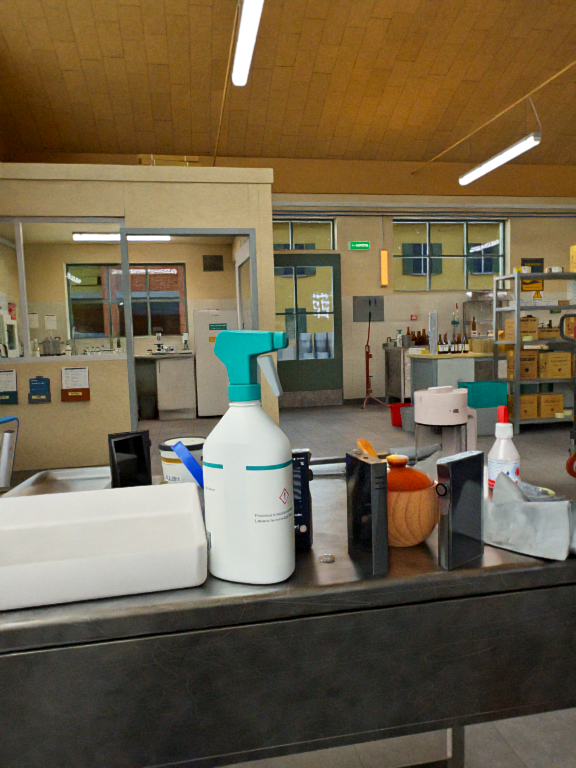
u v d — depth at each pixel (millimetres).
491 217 8714
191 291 7997
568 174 8846
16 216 4643
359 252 8386
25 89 6572
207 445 558
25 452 4786
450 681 573
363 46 6443
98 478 998
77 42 6052
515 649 584
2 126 7039
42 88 6582
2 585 506
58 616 501
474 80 7099
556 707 599
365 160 8248
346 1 5852
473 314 8800
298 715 546
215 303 8072
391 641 558
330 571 576
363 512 575
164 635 517
